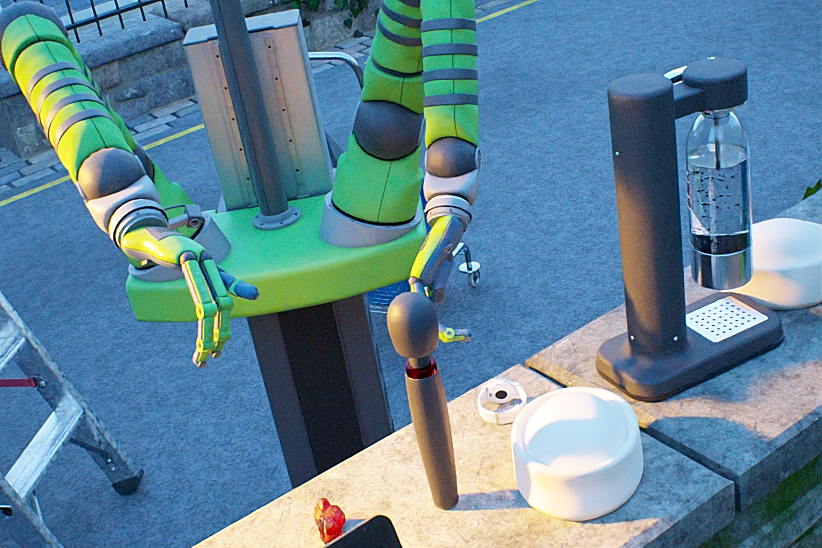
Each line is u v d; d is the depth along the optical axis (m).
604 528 1.396
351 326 2.305
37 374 3.051
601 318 1.818
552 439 1.415
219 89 2.066
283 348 2.317
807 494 1.608
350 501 1.520
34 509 2.856
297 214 2.083
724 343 1.641
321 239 1.991
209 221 1.985
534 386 1.684
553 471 1.386
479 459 1.555
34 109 1.409
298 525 1.495
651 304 1.579
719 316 1.707
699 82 1.493
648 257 1.544
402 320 1.325
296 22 2.022
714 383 1.617
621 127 1.469
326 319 2.294
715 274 1.619
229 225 2.107
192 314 1.954
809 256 1.733
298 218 2.078
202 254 1.207
